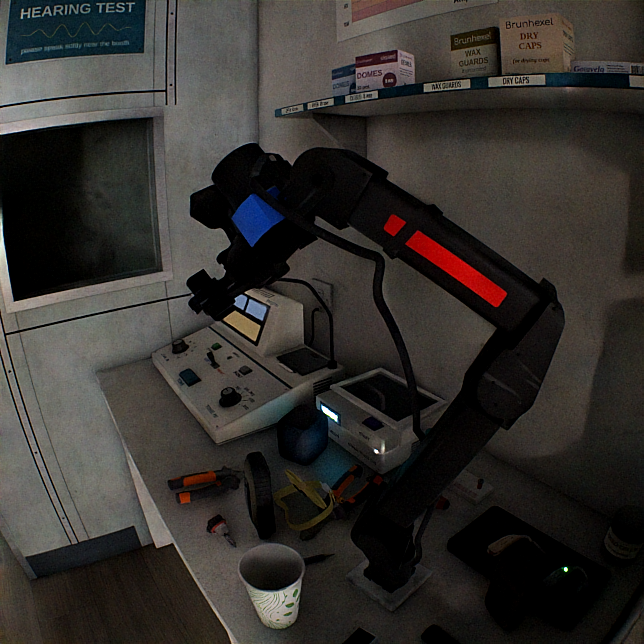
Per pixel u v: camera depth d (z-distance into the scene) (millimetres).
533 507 675
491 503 700
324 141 1076
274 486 774
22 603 1085
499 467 792
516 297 361
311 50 1030
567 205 610
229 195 438
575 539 585
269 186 425
